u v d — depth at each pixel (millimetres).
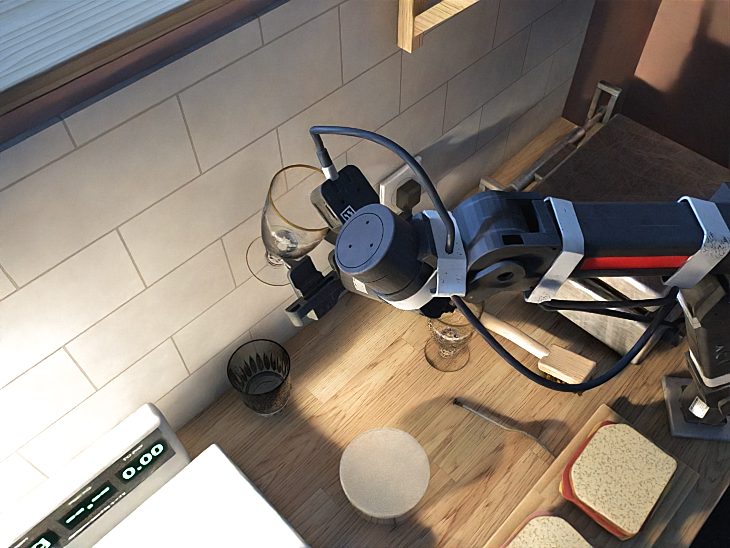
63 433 723
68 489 643
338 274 604
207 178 657
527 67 1057
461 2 654
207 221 695
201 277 744
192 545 738
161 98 558
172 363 800
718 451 878
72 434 736
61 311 615
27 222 531
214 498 770
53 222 550
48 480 648
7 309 567
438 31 809
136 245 638
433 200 484
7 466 686
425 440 892
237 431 903
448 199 1129
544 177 963
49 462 734
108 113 528
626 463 821
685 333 991
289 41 631
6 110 473
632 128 1024
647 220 534
